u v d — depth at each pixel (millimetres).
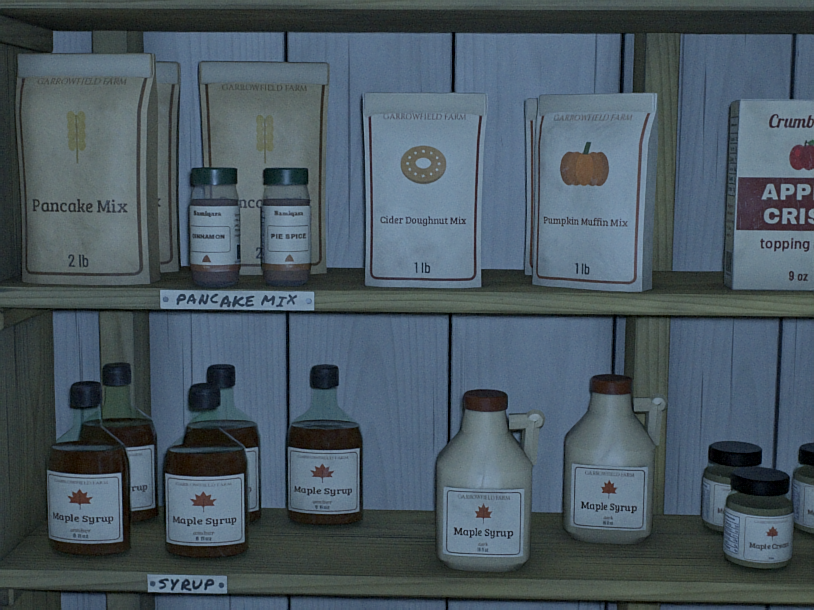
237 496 1176
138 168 1133
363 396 1432
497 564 1147
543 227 1150
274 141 1226
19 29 1177
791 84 1383
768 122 1113
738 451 1258
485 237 1403
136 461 1280
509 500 1138
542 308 1102
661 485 1354
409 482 1443
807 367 1410
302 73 1243
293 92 1235
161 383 1438
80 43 1391
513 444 1160
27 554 1196
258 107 1224
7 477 1203
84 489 1172
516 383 1424
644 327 1332
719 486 1259
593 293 1101
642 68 1307
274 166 1228
